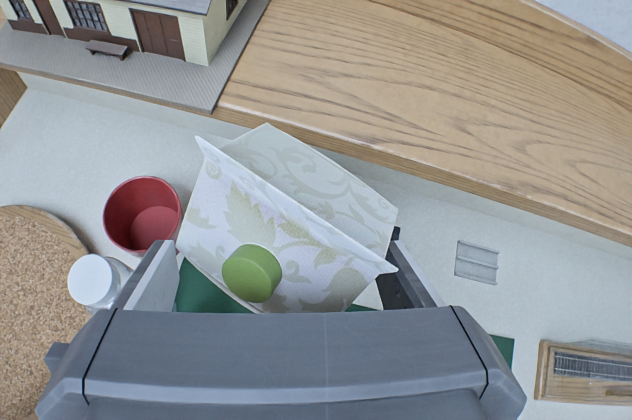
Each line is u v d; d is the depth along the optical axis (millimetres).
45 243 395
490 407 75
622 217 238
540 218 516
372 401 67
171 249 140
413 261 136
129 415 59
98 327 75
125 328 76
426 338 80
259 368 71
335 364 73
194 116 494
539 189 233
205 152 112
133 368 66
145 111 508
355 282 122
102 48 210
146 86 212
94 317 79
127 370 66
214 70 224
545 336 483
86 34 213
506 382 73
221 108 224
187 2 176
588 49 256
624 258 561
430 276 494
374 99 239
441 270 500
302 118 225
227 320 82
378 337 80
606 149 263
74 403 62
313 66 243
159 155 503
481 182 230
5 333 344
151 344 73
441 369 72
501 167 235
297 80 236
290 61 242
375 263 107
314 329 82
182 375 67
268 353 74
